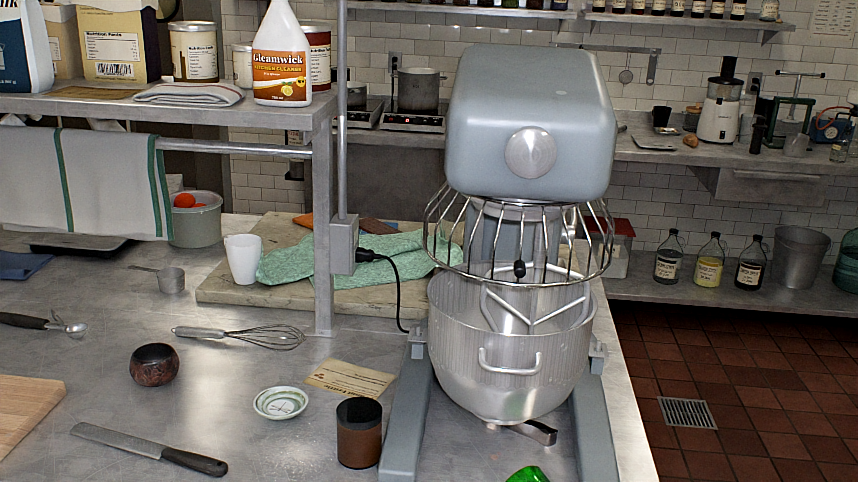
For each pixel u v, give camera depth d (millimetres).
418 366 1320
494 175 904
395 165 3286
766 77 3564
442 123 3259
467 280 1228
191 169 4144
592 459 1115
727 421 2818
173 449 1139
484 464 1164
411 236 1917
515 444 1215
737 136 3485
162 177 1492
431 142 3193
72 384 1323
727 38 3516
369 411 1131
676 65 3588
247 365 1410
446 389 1110
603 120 873
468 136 889
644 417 2824
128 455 1147
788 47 3502
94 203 1496
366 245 1852
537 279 1098
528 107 881
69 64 1463
